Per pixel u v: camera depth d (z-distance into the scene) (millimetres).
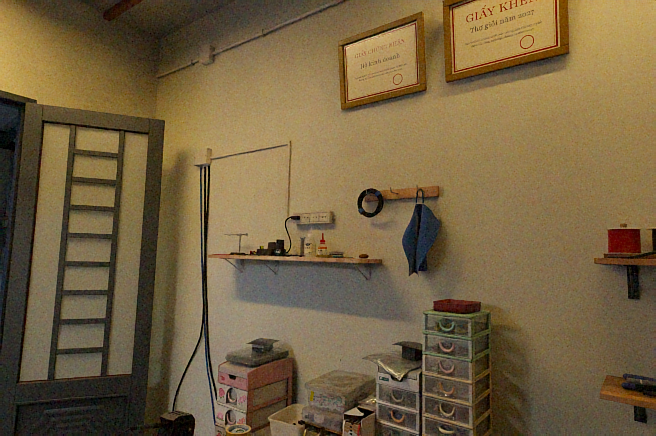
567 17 1339
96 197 2294
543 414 1312
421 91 1649
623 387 1088
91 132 2311
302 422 1729
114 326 2275
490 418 1354
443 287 1536
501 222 1435
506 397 1379
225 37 2452
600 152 1283
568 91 1350
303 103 2036
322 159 1933
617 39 1285
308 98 2019
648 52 1237
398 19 1755
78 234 2237
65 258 2226
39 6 2325
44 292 2184
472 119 1527
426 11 1680
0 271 4340
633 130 1240
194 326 2387
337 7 1960
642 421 1168
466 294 1484
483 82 1516
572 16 1364
